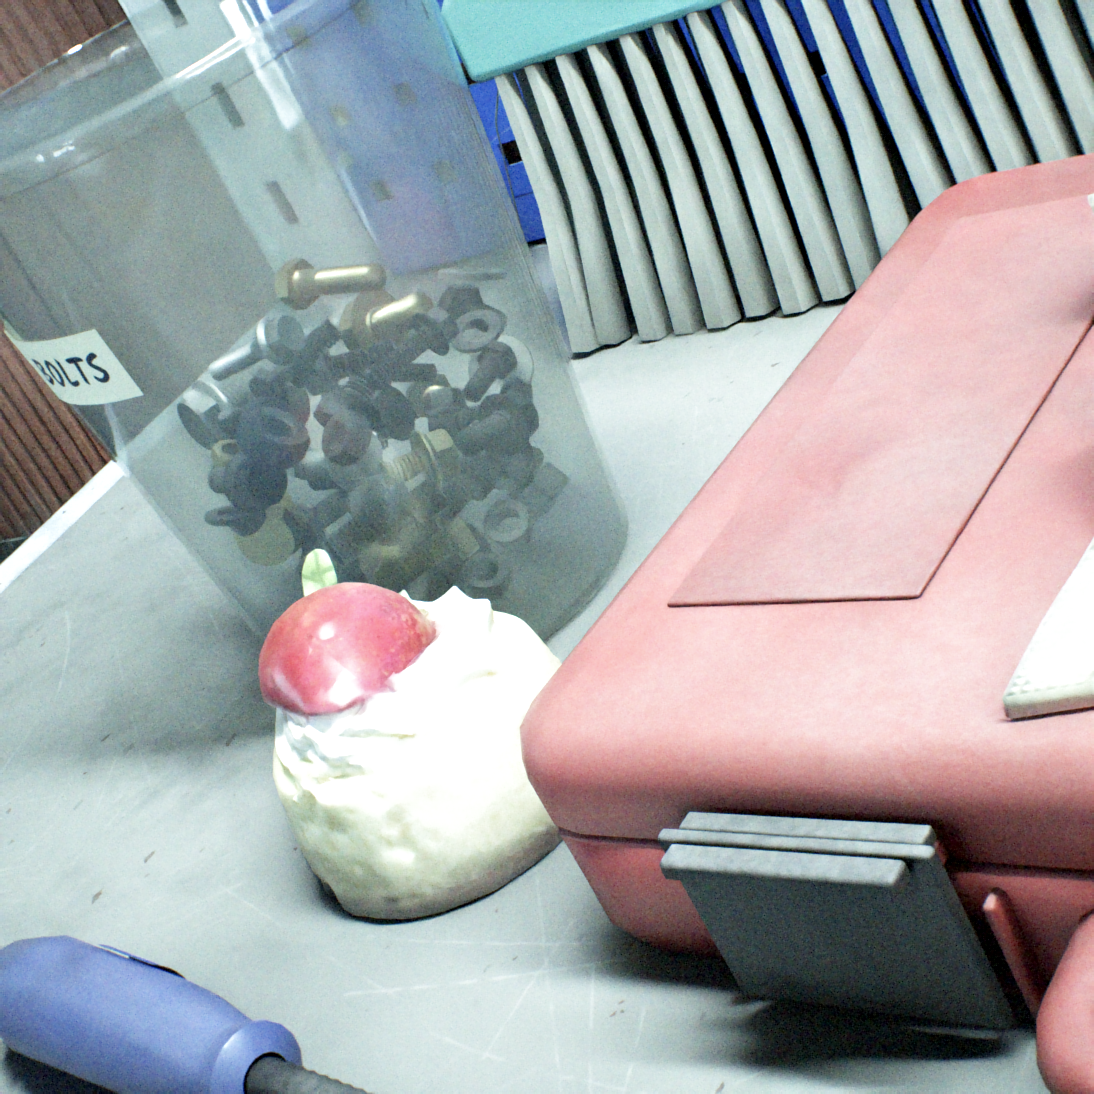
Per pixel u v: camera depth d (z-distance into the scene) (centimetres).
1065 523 35.3
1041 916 32.1
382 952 44.5
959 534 36.7
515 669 44.9
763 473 42.4
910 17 57.3
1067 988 30.0
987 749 31.1
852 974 34.4
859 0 57.8
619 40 63.9
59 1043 43.5
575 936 41.7
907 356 43.8
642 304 67.6
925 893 31.8
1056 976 30.6
